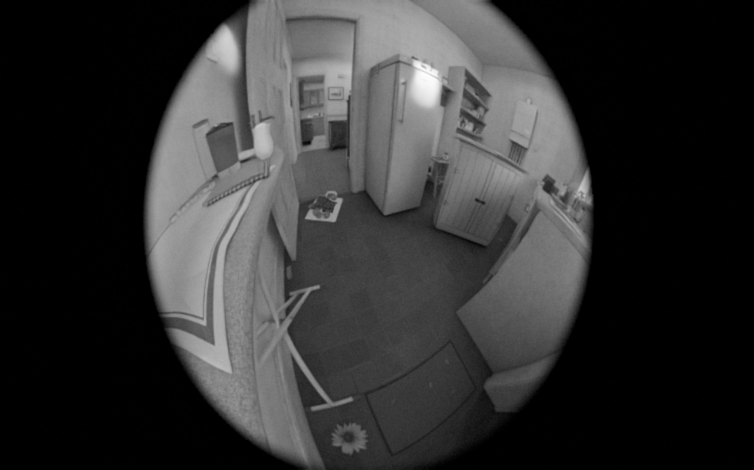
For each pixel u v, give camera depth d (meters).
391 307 0.870
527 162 1.259
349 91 3.129
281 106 0.909
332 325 0.755
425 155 1.308
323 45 1.775
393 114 0.982
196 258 0.064
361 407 0.395
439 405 0.354
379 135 1.274
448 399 0.368
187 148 0.140
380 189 1.506
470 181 1.038
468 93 1.413
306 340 0.654
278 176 0.222
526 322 0.284
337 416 0.341
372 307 0.868
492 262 1.110
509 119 1.337
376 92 1.109
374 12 0.639
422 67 0.764
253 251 0.096
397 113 0.955
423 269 1.101
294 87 2.454
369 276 1.048
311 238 1.291
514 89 0.971
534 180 1.196
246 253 0.087
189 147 0.148
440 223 1.399
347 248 1.238
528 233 0.326
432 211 1.733
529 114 0.835
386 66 0.864
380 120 1.187
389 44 0.947
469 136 2.272
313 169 2.584
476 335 0.596
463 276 1.026
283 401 0.268
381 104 1.095
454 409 0.307
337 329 0.739
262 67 0.386
